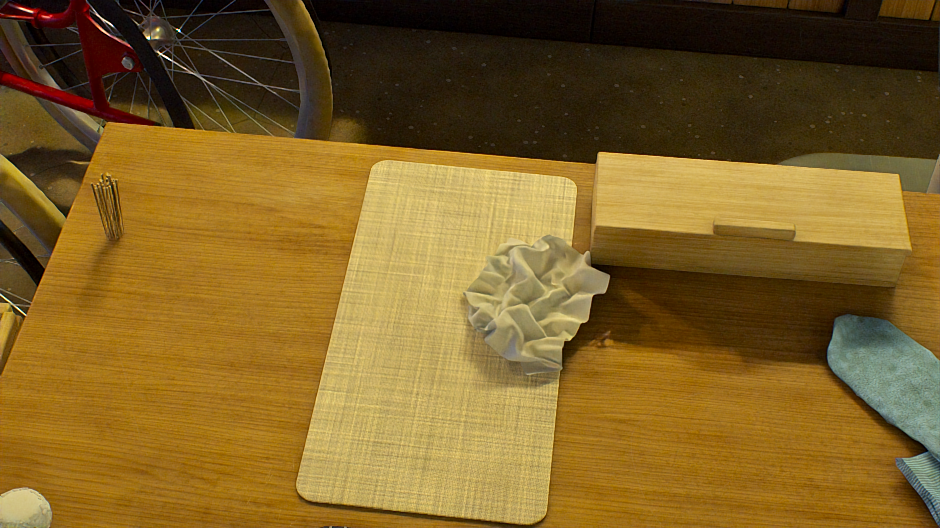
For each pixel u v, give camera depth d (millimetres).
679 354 1240
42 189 2395
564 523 1120
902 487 1151
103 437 1165
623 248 1292
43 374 1208
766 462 1165
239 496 1130
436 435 1172
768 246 1276
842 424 1193
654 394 1210
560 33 2687
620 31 2670
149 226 1329
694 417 1194
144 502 1124
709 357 1239
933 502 1125
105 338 1236
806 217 1273
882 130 2551
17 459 1148
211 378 1209
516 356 1214
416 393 1201
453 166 1391
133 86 2581
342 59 2648
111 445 1160
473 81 2614
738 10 2614
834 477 1156
